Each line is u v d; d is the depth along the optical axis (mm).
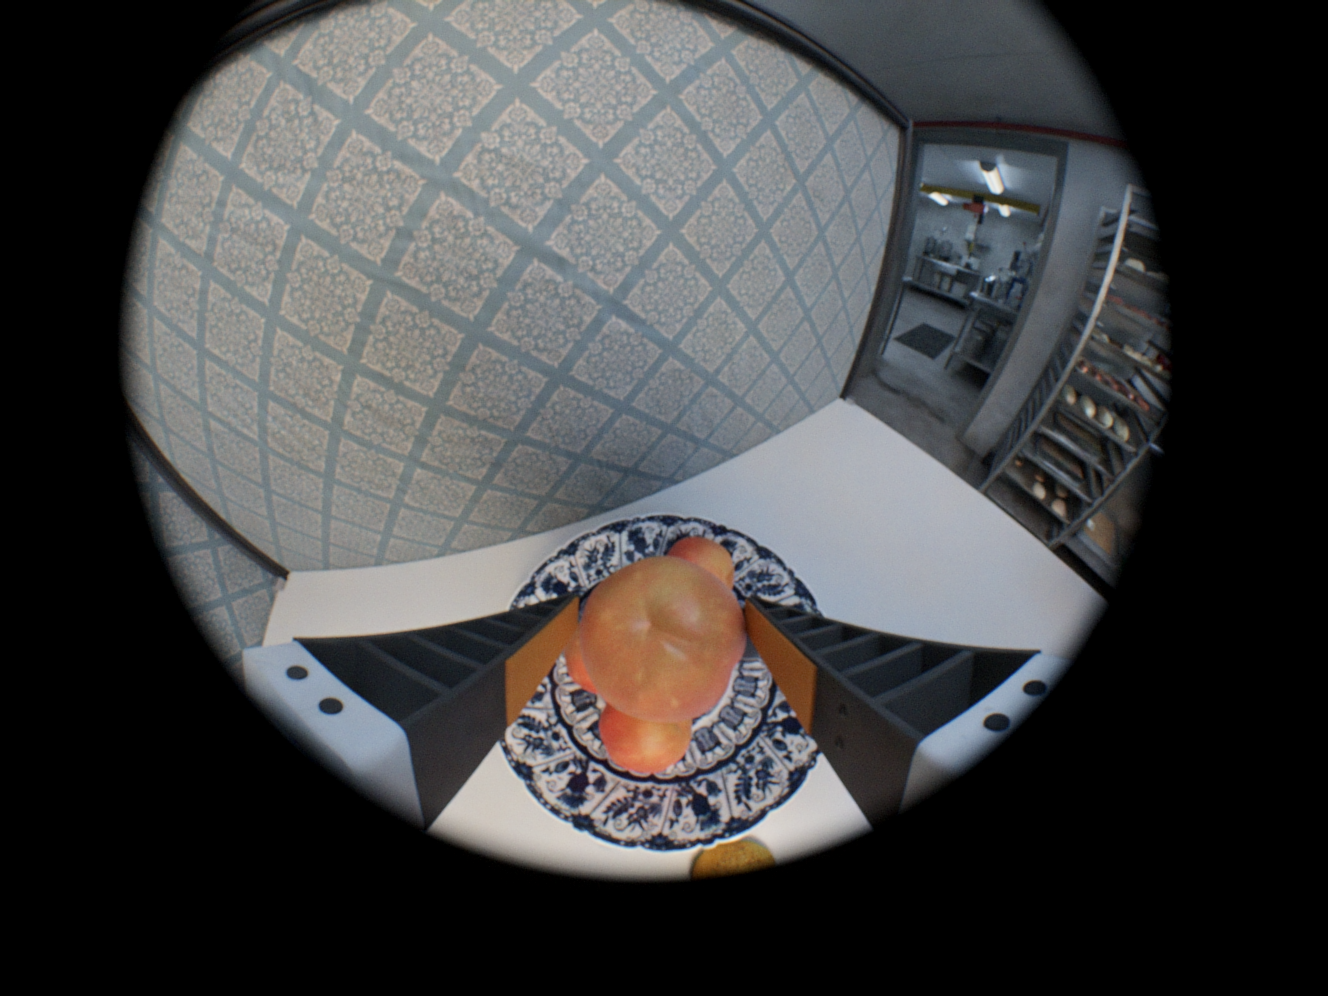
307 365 139
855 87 227
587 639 80
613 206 205
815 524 336
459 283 181
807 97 219
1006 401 925
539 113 151
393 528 239
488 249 181
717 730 124
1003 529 206
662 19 140
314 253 117
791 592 217
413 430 209
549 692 152
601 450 320
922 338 2663
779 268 312
